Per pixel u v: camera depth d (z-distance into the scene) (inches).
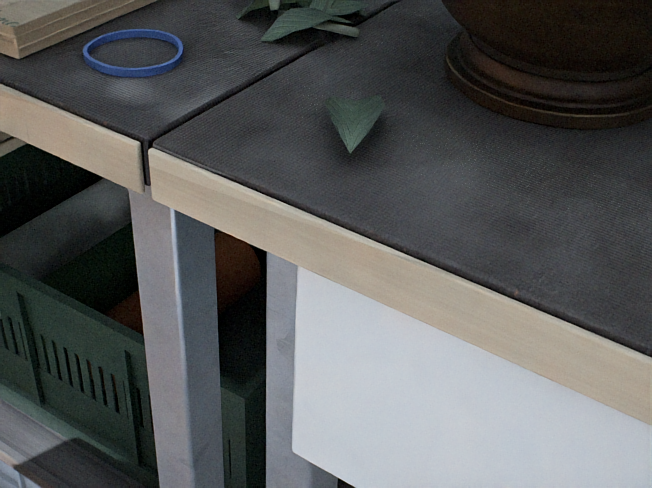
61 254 46.50
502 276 12.83
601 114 16.40
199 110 16.54
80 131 16.18
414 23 20.32
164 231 19.48
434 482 15.94
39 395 39.76
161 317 21.18
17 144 27.25
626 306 12.42
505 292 12.65
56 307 34.93
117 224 49.36
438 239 13.49
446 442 15.24
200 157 15.08
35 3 18.32
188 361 21.73
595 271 13.04
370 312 14.75
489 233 13.69
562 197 14.63
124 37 18.83
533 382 13.47
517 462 14.49
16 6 18.14
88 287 43.33
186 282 20.39
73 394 38.37
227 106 16.61
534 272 12.94
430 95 17.40
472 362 13.98
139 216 19.73
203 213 15.32
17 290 35.98
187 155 15.15
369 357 15.30
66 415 39.71
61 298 34.75
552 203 14.47
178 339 21.22
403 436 15.81
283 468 21.35
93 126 15.93
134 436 36.65
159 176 15.52
